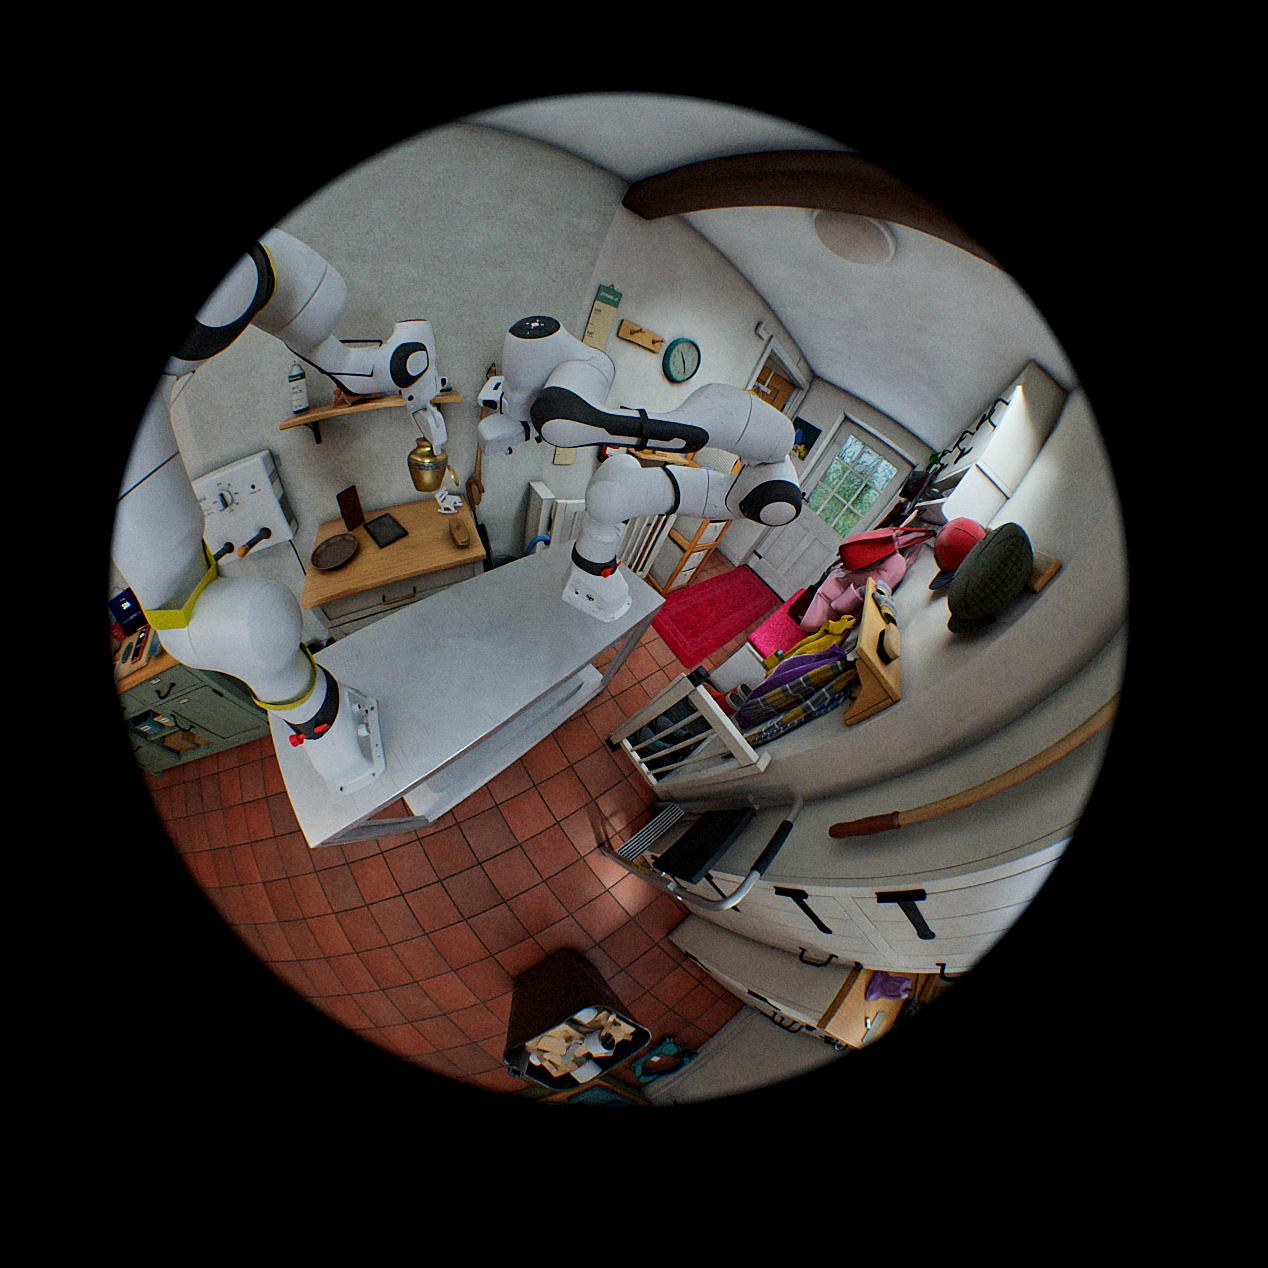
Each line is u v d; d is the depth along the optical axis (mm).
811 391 1636
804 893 254
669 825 830
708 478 492
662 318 783
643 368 969
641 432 318
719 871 462
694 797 914
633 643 1008
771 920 332
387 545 683
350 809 241
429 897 503
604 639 685
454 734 418
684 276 626
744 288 733
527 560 786
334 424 455
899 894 111
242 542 347
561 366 287
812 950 218
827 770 456
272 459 345
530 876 721
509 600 669
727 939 464
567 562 836
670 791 1050
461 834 749
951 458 577
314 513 580
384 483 725
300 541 589
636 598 824
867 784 370
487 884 639
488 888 628
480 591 656
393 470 717
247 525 342
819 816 413
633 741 1290
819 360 1193
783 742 636
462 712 451
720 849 460
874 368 786
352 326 283
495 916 548
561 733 1214
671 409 1249
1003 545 150
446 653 517
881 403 1118
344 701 297
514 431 420
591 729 1275
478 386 694
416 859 595
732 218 293
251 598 107
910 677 347
